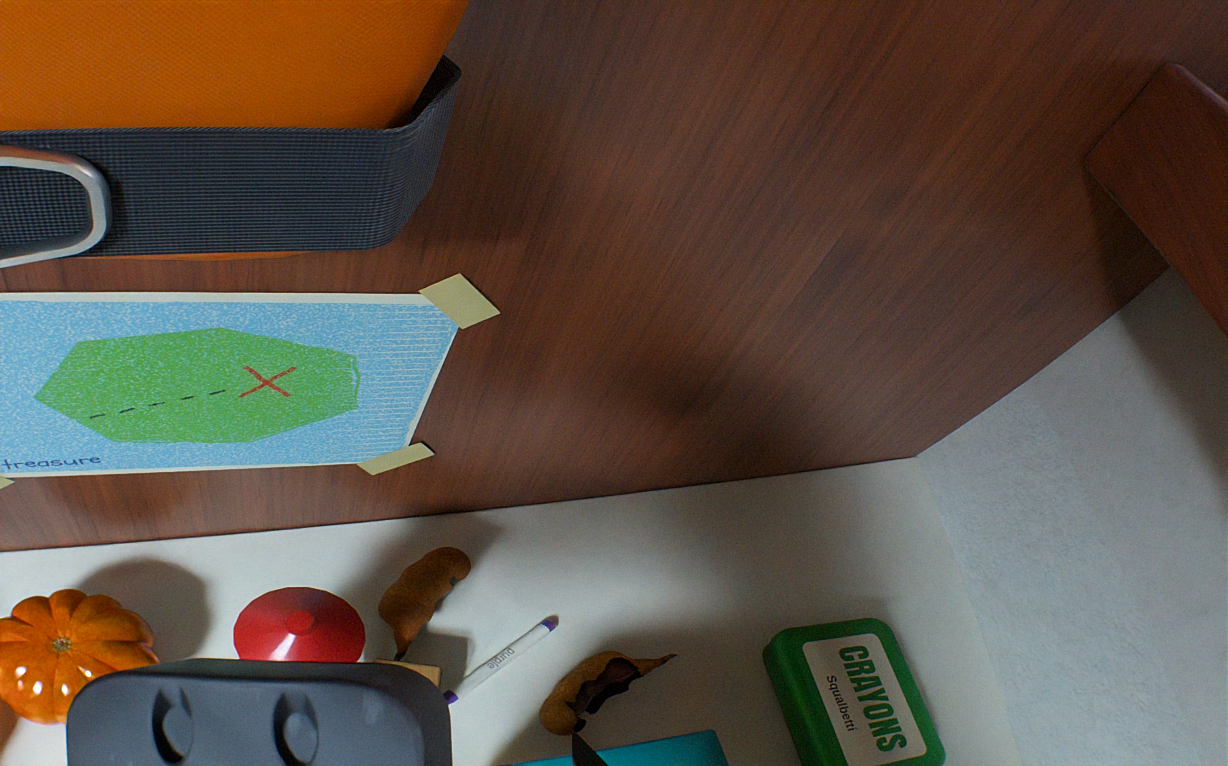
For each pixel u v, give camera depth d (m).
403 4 0.158
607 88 0.284
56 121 0.153
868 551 0.595
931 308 0.477
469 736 0.432
